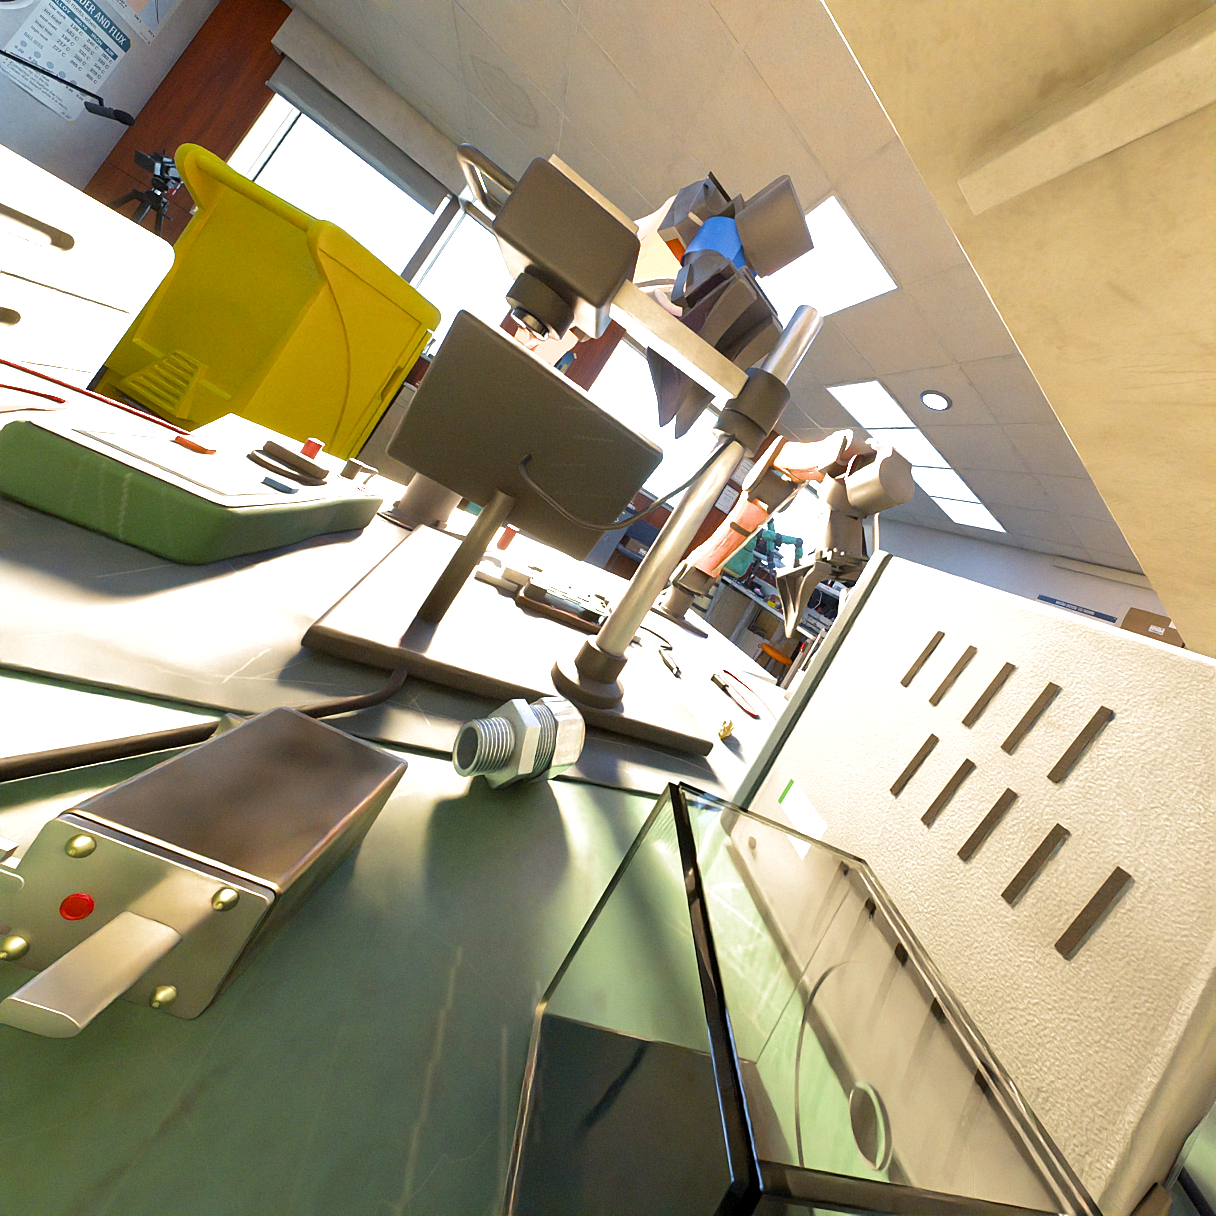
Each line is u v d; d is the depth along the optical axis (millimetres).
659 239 436
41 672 127
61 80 1909
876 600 236
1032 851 141
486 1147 92
